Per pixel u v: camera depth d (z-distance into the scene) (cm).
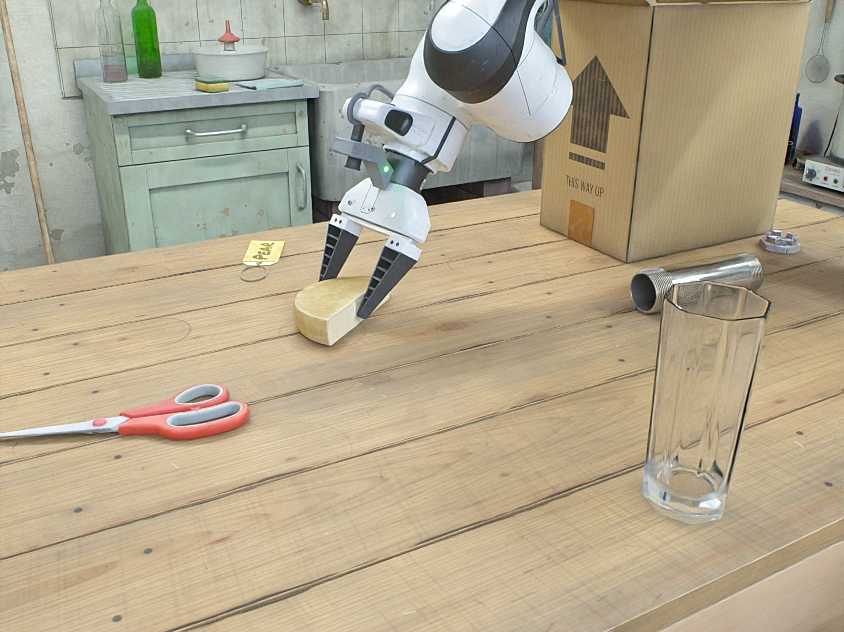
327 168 252.7
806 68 322.9
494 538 54.1
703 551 52.9
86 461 62.1
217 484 59.6
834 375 75.2
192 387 70.6
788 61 103.3
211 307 89.7
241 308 89.2
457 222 117.9
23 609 47.9
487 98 75.0
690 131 99.3
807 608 58.3
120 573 50.9
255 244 108.2
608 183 102.1
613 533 54.6
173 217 235.6
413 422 67.6
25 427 66.6
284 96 234.8
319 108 244.9
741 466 61.7
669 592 49.5
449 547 53.3
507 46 70.9
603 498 58.1
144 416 66.7
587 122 103.5
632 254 102.1
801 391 72.4
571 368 76.4
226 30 252.1
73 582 50.1
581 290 94.2
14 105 255.6
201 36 274.4
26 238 271.4
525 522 55.7
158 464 61.8
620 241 102.2
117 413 68.7
